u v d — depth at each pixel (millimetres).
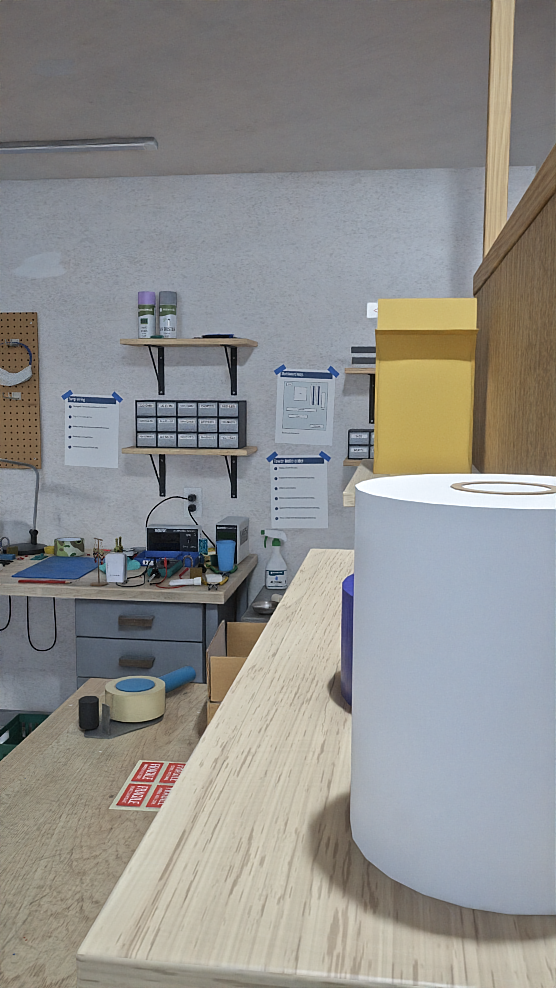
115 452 3402
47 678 3554
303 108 2685
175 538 3255
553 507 218
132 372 3355
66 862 1105
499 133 1539
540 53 2333
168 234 3274
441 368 1341
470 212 3120
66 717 1587
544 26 2205
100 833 1177
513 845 226
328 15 2180
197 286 3283
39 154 3087
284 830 270
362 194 3162
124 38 2311
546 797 224
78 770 1369
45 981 885
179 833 268
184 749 1451
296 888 239
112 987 211
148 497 3406
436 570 225
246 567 3120
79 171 3230
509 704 222
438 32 2244
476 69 2425
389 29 2236
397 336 1341
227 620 3185
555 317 738
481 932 220
